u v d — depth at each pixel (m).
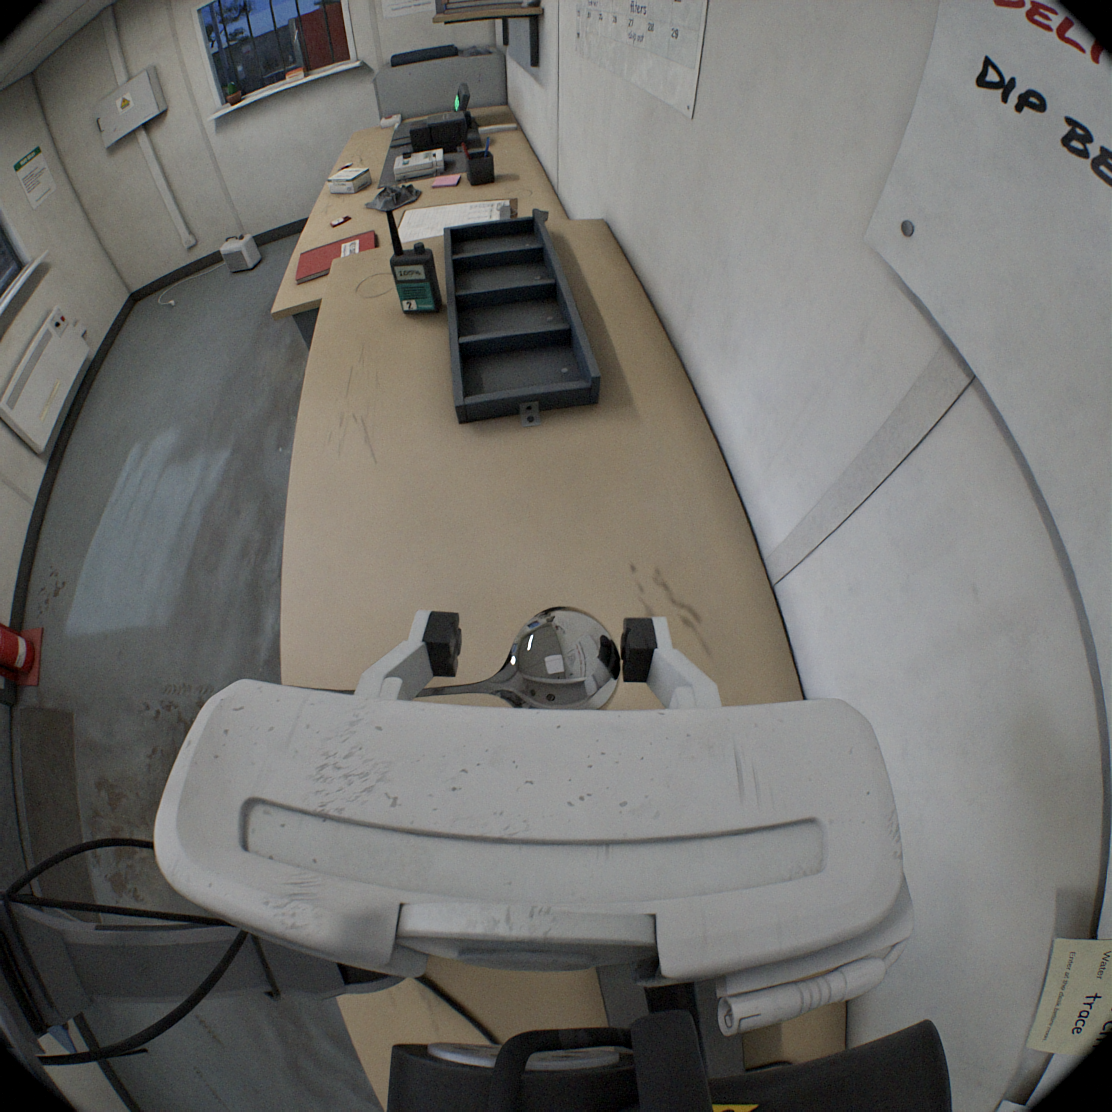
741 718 0.120
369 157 1.366
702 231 0.459
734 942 0.071
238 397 1.790
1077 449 0.110
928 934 0.200
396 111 1.567
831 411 0.335
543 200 1.111
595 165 0.753
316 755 0.107
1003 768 0.175
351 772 0.105
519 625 0.466
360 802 0.098
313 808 0.095
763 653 0.451
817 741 0.112
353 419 0.575
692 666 0.147
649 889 0.086
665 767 0.109
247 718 0.113
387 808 0.098
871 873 0.078
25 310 1.211
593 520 0.513
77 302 1.674
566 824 0.097
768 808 0.098
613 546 0.500
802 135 0.242
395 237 0.540
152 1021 0.620
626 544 0.501
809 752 0.109
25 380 1.287
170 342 2.029
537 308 0.654
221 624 1.367
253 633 1.358
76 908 0.097
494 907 0.070
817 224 0.277
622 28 0.411
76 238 1.480
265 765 0.102
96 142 1.088
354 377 0.607
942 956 0.173
